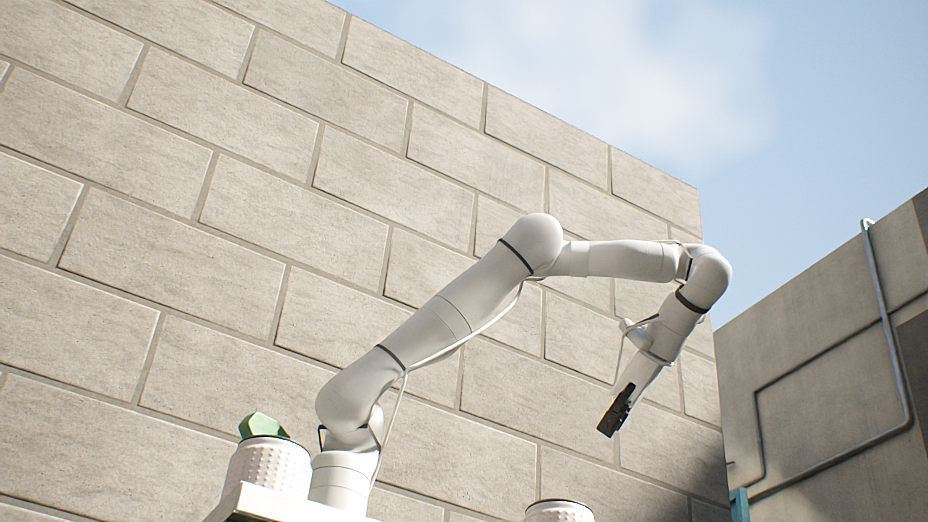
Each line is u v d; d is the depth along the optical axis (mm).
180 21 2090
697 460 2230
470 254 2189
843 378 3687
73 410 1537
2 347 1530
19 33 1856
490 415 1977
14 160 1710
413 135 2292
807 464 3686
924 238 3591
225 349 1737
